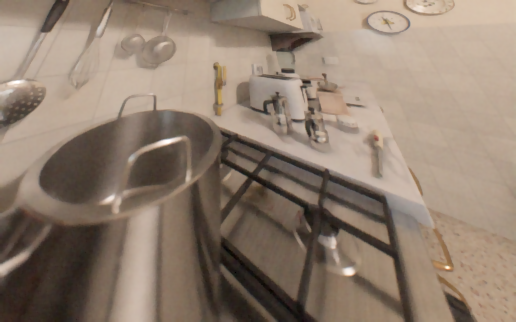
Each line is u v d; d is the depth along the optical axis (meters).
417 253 0.253
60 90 0.382
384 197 0.323
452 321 0.190
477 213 0.903
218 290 0.166
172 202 0.151
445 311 0.197
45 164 0.194
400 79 1.264
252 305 0.202
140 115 0.333
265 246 0.262
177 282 0.134
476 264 0.737
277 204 0.332
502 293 0.650
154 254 0.132
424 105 1.150
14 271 0.120
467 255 0.769
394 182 0.357
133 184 0.287
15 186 0.301
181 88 0.631
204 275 0.151
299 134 0.553
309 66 1.672
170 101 0.581
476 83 1.060
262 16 0.738
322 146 0.464
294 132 0.566
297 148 0.476
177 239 0.143
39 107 0.351
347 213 0.314
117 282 0.119
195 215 0.160
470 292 0.653
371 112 0.740
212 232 0.172
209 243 0.164
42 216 0.132
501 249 0.791
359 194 0.356
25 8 0.379
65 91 0.388
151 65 0.568
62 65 0.397
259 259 0.246
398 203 0.323
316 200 0.340
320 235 0.264
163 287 0.128
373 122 0.641
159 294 0.125
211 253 0.164
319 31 1.633
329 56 1.602
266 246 0.262
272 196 0.350
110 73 0.468
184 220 0.151
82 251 0.122
